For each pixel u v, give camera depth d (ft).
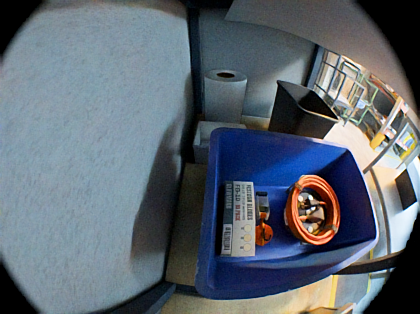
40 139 0.180
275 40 1.366
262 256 1.140
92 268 0.306
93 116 0.385
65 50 0.167
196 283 0.485
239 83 1.530
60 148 0.257
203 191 1.707
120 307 0.349
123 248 0.558
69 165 0.296
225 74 1.779
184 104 1.804
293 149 1.141
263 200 1.454
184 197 1.667
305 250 1.064
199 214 1.527
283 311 0.622
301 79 1.781
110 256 0.440
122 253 0.539
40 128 0.175
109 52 0.359
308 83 1.696
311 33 0.561
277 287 0.411
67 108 0.260
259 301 0.800
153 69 0.781
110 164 0.517
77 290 0.178
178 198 1.829
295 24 0.505
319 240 0.825
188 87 1.940
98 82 0.365
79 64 0.247
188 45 1.584
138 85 0.653
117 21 0.306
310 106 1.717
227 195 1.363
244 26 1.305
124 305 0.388
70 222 0.274
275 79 1.955
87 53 0.258
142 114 0.759
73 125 0.299
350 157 0.923
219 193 1.657
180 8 0.913
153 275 0.880
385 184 1.046
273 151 1.204
